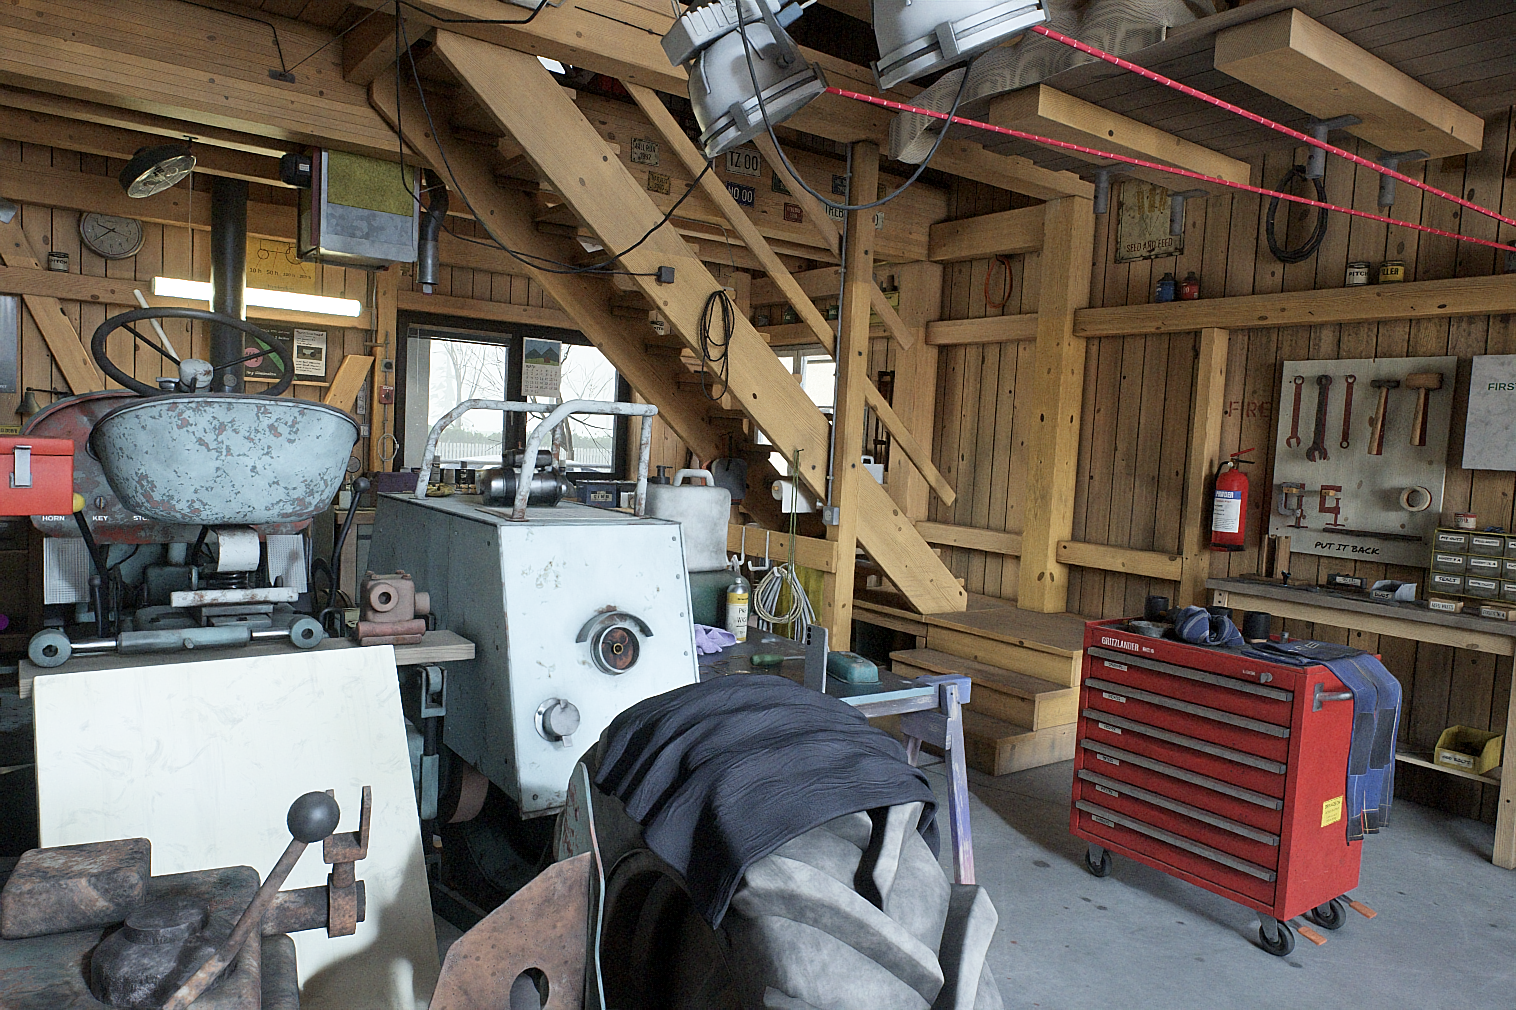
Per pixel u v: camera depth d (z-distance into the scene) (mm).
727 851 1032
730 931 1055
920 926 1021
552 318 7325
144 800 1683
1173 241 5337
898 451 6720
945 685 2726
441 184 4907
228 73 4151
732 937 1051
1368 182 4574
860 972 966
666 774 1155
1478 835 4061
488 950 1106
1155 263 5428
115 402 2804
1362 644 4594
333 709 1917
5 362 5598
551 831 2371
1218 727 3055
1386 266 4409
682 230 6346
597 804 1468
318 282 6508
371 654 2000
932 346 6658
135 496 2074
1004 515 6257
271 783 1806
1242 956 2960
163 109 4111
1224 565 5118
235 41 4156
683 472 3164
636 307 5157
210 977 778
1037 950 2931
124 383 2460
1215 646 3182
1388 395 4469
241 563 2174
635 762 1196
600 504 7443
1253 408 4999
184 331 6092
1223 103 2090
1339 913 3128
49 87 3902
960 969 967
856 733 1198
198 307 6005
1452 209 4306
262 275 6310
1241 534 4938
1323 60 2572
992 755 4477
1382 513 4489
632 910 1521
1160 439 5404
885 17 1689
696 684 1411
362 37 4151
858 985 958
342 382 6537
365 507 6311
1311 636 4776
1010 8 1621
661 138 5348
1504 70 2788
